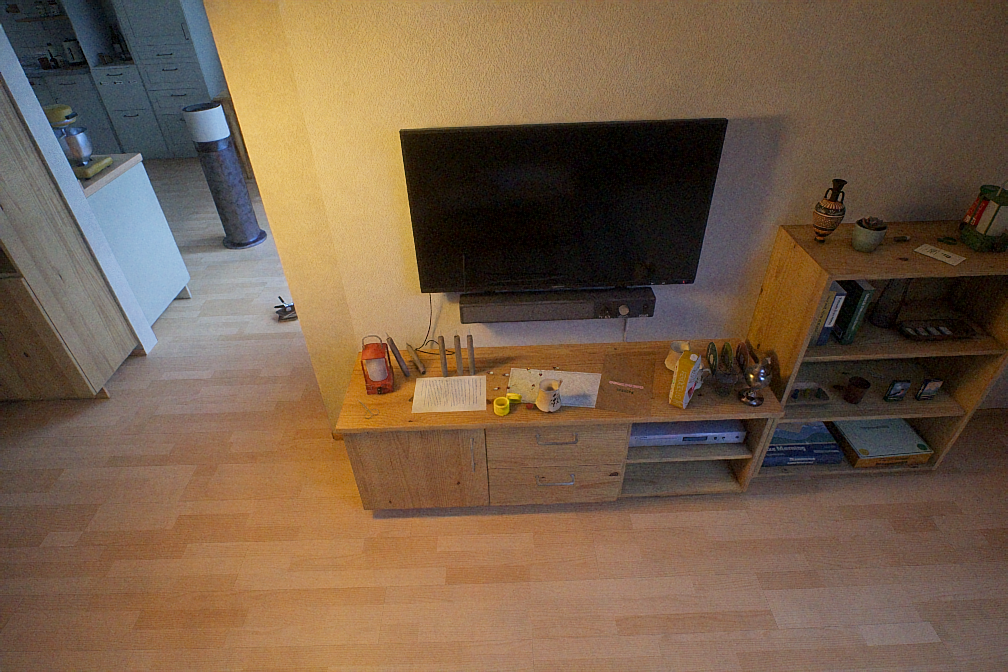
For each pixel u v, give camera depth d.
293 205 1.798
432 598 1.863
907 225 1.845
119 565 1.992
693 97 1.619
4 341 2.422
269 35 1.499
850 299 1.787
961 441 2.338
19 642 1.774
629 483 2.115
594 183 1.695
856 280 1.761
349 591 1.892
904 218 1.866
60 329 2.432
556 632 1.760
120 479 2.314
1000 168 1.764
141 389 2.779
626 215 1.761
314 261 1.924
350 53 1.531
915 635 1.710
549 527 2.071
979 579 1.847
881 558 1.923
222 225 3.979
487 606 1.836
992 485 2.151
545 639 1.744
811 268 1.688
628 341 2.164
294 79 1.568
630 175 1.682
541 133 1.601
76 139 2.619
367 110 1.624
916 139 1.704
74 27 4.950
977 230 1.691
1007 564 1.885
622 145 1.626
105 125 5.440
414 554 1.998
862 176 1.774
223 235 4.197
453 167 1.656
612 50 1.540
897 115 1.659
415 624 1.794
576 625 1.776
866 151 1.724
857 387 1.973
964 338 1.844
